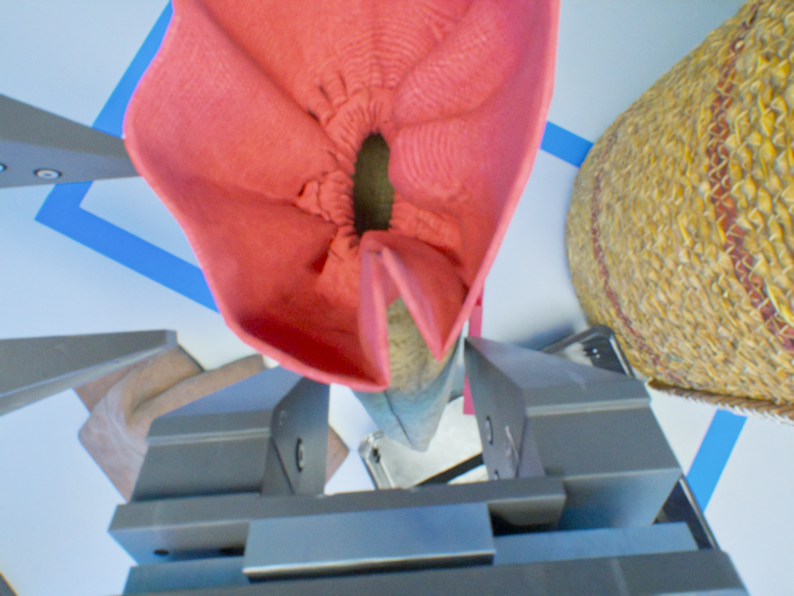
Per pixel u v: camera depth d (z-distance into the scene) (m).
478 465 0.453
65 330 0.462
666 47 0.504
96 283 0.466
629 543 0.085
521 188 0.087
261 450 0.101
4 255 0.465
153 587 0.085
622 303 0.388
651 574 0.077
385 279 0.131
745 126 0.242
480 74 0.122
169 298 0.467
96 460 0.446
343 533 0.084
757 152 0.235
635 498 0.099
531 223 0.484
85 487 0.451
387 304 0.136
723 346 0.305
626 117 0.403
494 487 0.088
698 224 0.280
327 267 0.141
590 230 0.414
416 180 0.124
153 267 0.469
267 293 0.117
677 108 0.312
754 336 0.274
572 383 0.107
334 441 0.448
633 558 0.078
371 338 0.094
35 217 0.469
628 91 0.499
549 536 0.087
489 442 0.150
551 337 0.476
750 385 0.316
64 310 0.463
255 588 0.079
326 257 0.141
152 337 0.158
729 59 0.268
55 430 0.454
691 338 0.331
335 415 0.463
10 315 0.461
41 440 0.453
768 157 0.227
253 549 0.083
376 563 0.081
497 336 0.474
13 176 0.164
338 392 0.465
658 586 0.075
